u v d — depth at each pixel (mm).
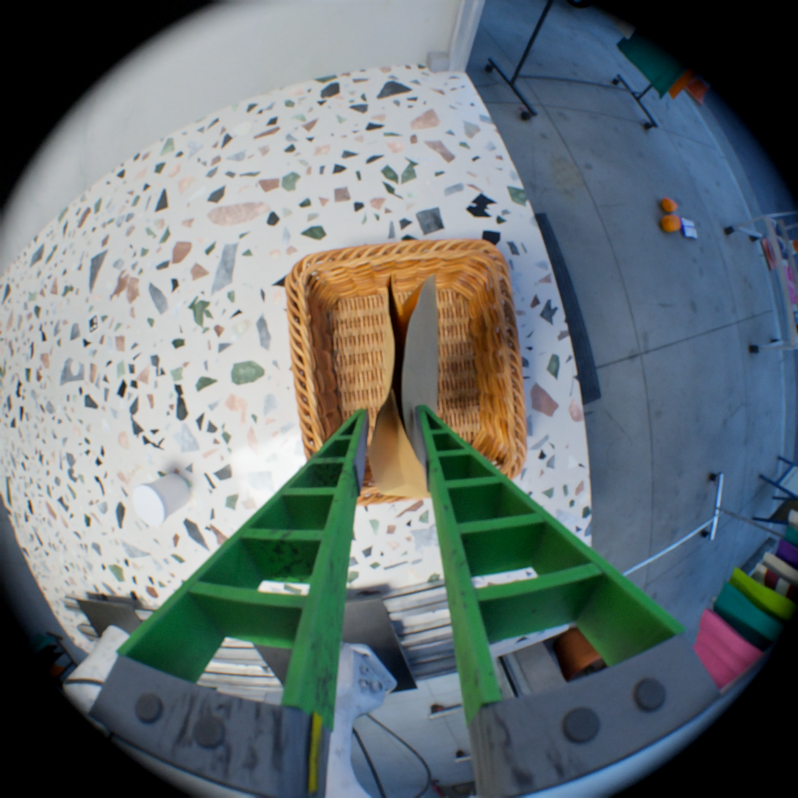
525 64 1013
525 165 1089
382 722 1346
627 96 1047
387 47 335
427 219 429
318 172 411
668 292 1179
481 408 438
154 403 431
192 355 428
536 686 914
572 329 1160
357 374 446
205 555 460
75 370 411
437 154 417
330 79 386
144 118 296
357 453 90
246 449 447
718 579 1431
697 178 1123
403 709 1336
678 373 1221
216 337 428
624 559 1302
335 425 414
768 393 1300
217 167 396
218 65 267
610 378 1198
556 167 1094
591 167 1099
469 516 73
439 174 422
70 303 396
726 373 1248
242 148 395
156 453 438
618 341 1185
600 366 1190
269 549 55
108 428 428
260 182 406
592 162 1096
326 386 395
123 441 432
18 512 422
